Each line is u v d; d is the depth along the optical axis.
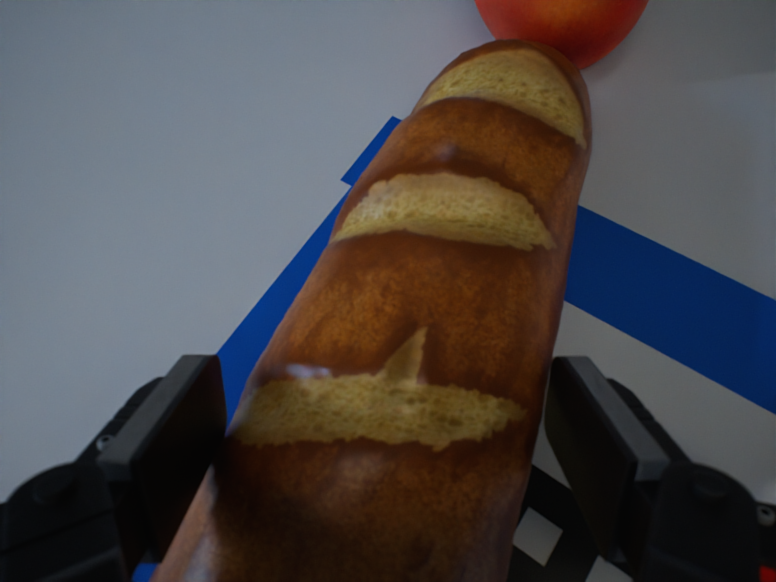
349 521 0.087
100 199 0.180
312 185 0.176
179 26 0.214
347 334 0.103
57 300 0.165
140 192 0.180
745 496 0.067
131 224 0.175
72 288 0.166
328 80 0.196
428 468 0.092
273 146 0.185
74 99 0.201
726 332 0.146
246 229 0.171
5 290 0.168
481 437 0.097
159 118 0.194
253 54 0.204
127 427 0.081
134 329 0.159
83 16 0.222
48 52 0.214
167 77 0.202
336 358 0.100
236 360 0.152
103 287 0.166
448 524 0.092
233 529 0.090
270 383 0.108
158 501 0.080
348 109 0.189
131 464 0.074
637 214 0.163
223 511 0.093
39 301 0.165
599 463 0.086
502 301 0.107
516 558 0.126
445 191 0.116
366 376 0.097
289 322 0.116
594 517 0.087
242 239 0.169
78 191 0.182
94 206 0.179
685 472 0.071
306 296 0.117
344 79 0.195
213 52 0.206
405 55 0.198
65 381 0.153
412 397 0.097
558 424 0.106
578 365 0.103
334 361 0.099
